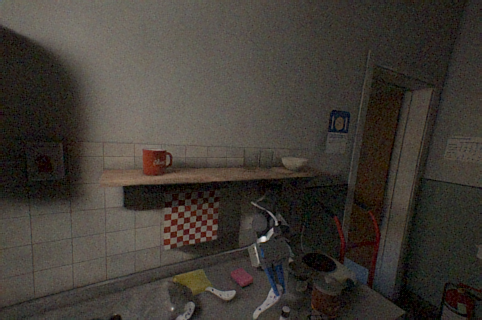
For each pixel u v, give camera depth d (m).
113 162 0.824
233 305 0.855
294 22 1.122
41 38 0.687
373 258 1.406
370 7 1.375
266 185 1.128
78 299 0.831
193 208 0.921
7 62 0.663
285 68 1.142
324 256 1.126
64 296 0.808
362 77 1.455
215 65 0.958
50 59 0.703
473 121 1.852
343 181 1.548
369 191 2.337
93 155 0.790
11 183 0.704
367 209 1.426
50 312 0.791
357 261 2.476
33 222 0.745
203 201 0.941
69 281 0.824
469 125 1.871
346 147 1.500
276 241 0.819
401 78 1.701
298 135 1.266
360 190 2.416
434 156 2.064
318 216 1.478
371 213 1.409
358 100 1.476
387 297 2.273
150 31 0.819
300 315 0.833
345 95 1.405
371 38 1.430
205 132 0.986
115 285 0.885
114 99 0.798
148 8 0.805
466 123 1.886
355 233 2.481
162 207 0.942
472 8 1.871
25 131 0.703
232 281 0.990
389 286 2.252
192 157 0.969
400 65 1.614
